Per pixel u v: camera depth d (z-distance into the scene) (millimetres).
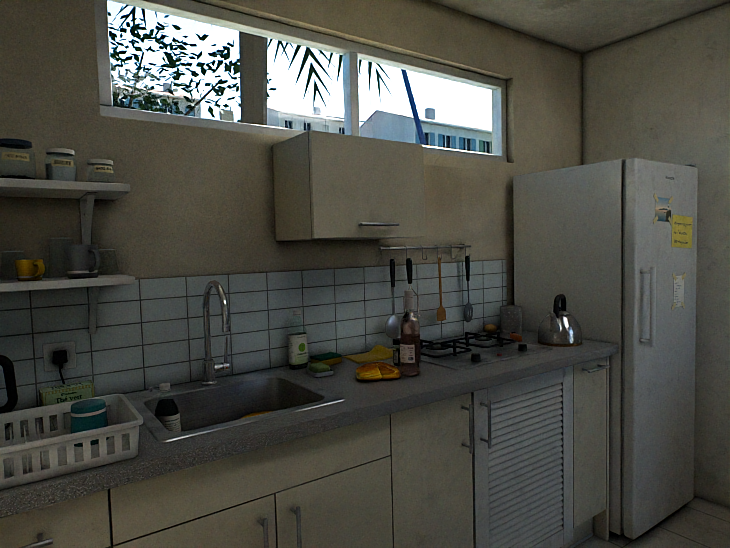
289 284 1968
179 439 1227
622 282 2216
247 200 1866
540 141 2851
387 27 2208
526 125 2775
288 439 1301
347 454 1457
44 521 1031
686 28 2589
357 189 1783
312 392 1611
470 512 1766
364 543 1504
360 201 1792
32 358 1491
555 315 2179
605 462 2268
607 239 2247
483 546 1812
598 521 2324
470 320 2478
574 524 2142
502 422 1862
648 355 2242
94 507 1083
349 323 2136
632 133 2840
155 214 1683
